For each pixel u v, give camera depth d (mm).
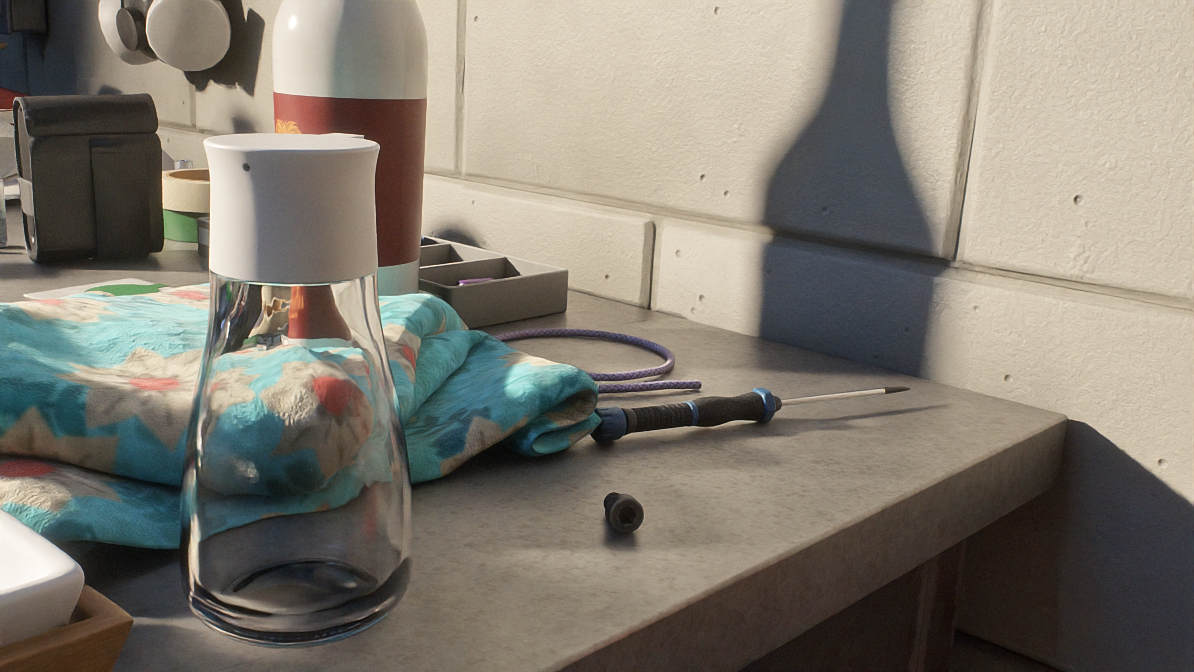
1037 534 610
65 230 795
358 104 594
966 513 513
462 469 468
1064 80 566
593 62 775
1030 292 594
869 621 533
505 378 496
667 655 365
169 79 1173
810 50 660
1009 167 591
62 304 469
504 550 396
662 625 359
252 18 1053
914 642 574
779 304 701
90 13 1273
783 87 676
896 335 649
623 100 762
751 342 693
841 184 659
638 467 480
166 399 399
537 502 438
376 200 611
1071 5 558
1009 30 581
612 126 771
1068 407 589
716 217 725
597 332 683
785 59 672
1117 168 554
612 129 772
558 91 801
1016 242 593
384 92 598
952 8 599
